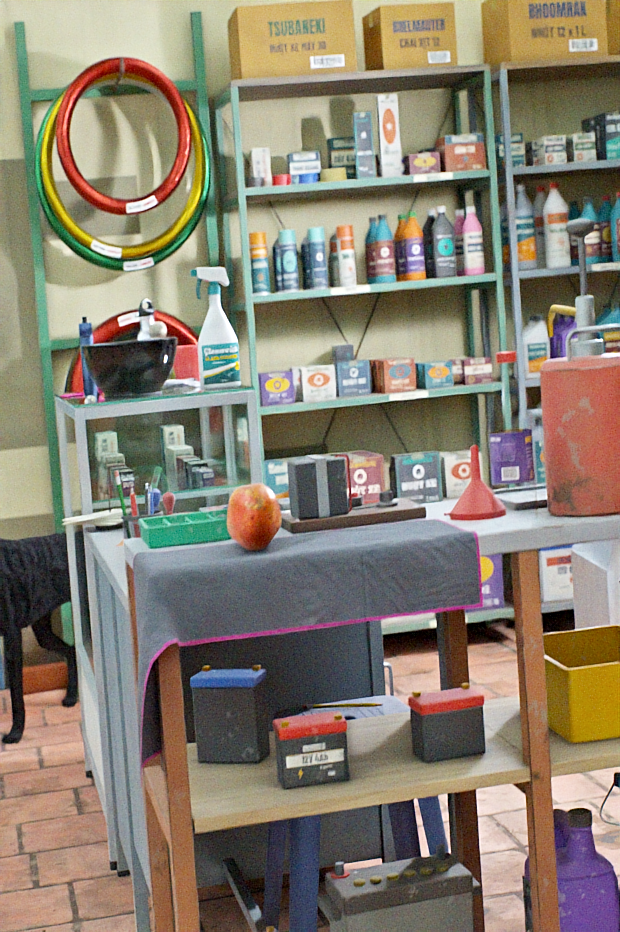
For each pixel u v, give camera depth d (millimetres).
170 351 4080
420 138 6428
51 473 6141
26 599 5403
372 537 2567
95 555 3610
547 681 2744
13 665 5350
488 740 2717
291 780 2543
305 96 6268
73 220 5913
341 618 2452
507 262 6286
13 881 4019
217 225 6284
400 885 2772
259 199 6154
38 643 5735
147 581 2405
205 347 4049
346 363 6103
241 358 6334
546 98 6524
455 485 6254
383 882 2794
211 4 6228
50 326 6176
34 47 6103
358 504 2829
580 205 6580
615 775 2814
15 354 6156
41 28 6104
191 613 2410
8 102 6096
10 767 5089
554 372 2584
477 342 6525
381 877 2800
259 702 2715
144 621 2370
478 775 2528
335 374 6125
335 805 2483
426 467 6103
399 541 2480
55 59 6121
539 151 6188
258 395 5909
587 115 6563
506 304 6541
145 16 6180
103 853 4167
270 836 3422
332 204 6371
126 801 3497
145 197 5880
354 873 2852
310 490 2713
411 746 2725
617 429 2564
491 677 5687
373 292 6426
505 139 6042
